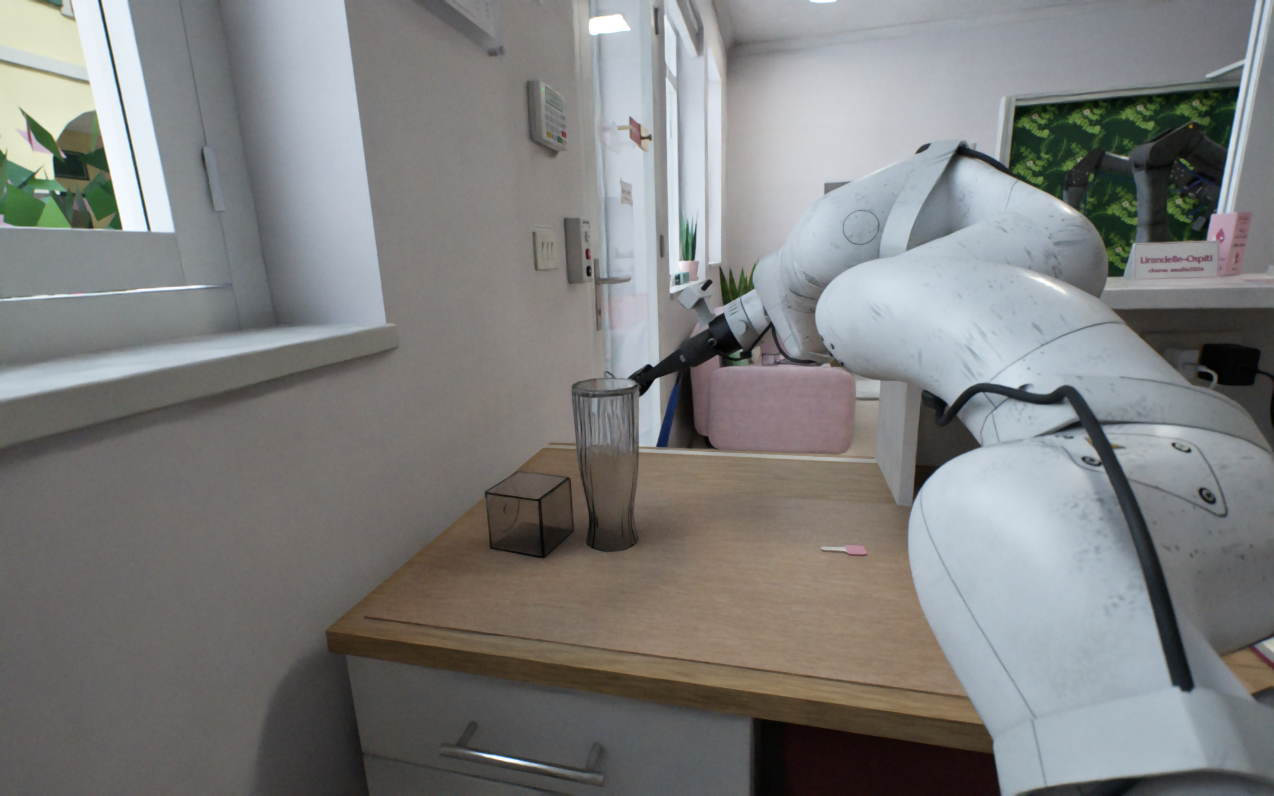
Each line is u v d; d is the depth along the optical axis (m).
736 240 5.647
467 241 0.938
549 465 1.033
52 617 0.406
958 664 0.230
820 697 0.474
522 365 1.152
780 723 1.146
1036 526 0.197
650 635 0.556
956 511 0.223
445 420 0.886
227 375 0.512
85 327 0.571
